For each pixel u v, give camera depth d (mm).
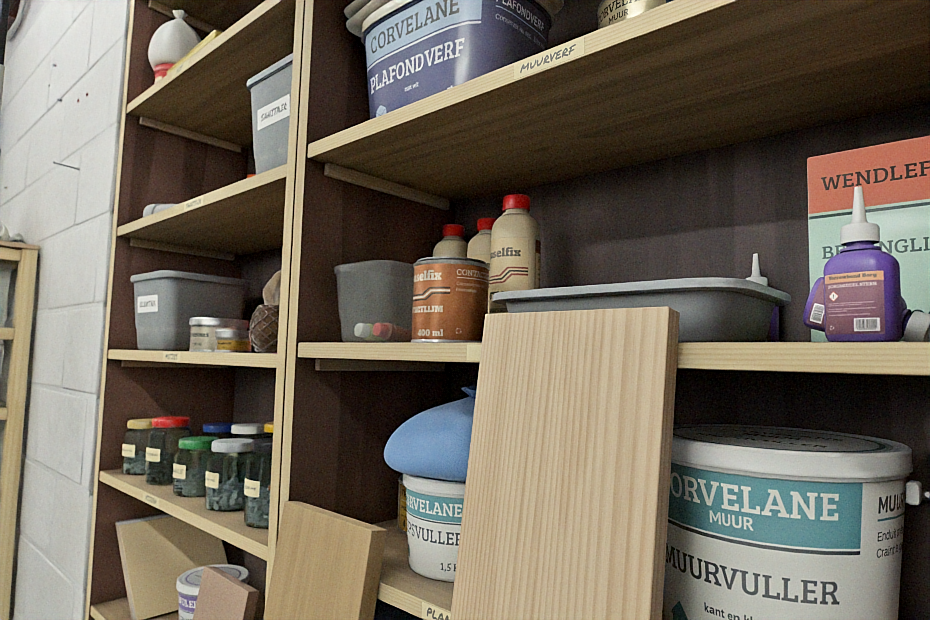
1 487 1590
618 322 443
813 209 536
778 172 658
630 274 769
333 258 810
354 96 845
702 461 450
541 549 445
